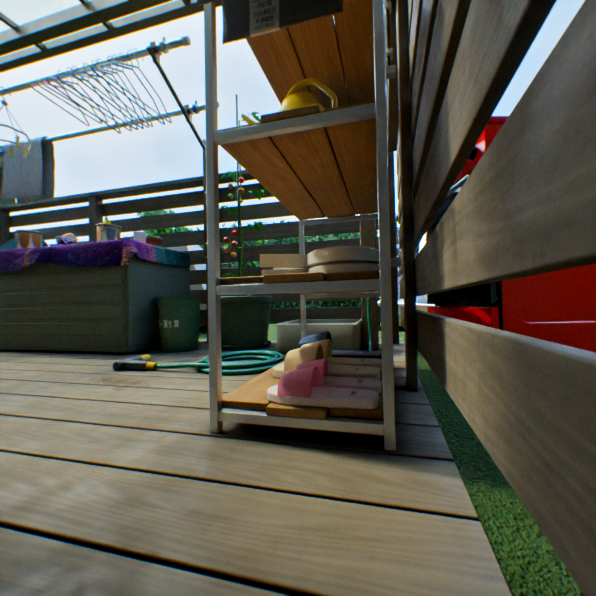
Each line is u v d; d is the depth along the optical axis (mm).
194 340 1557
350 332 1287
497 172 198
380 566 258
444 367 401
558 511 136
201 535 298
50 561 271
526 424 165
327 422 485
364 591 236
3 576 256
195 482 387
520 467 174
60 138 1993
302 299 1125
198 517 323
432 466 413
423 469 406
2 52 2507
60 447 494
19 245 1718
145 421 598
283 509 333
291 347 1353
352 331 1286
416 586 240
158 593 238
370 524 308
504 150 185
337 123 499
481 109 234
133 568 261
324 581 246
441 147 382
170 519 321
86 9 2201
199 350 1544
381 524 307
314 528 304
